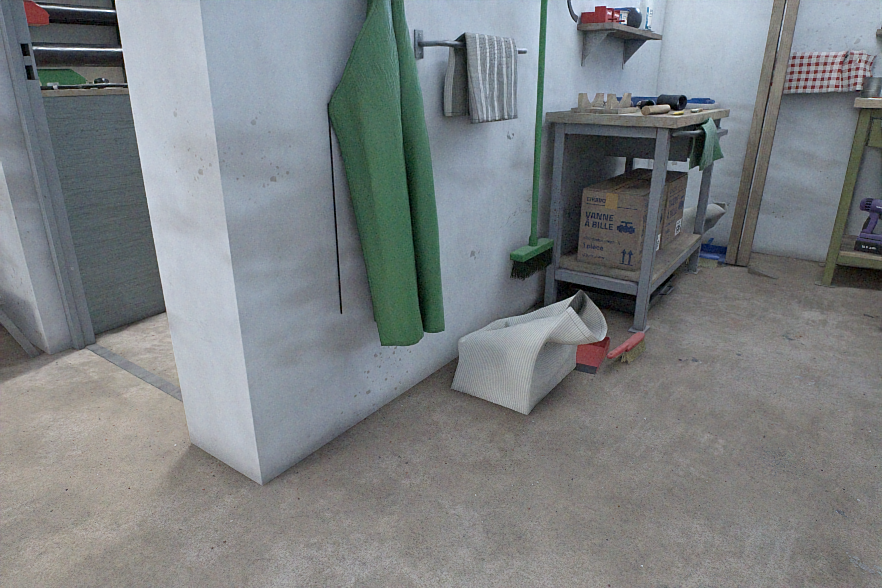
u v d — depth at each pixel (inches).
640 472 54.85
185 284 50.79
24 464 55.74
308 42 47.17
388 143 50.57
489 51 62.88
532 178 86.29
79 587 41.87
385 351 64.78
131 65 46.03
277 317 50.62
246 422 51.46
